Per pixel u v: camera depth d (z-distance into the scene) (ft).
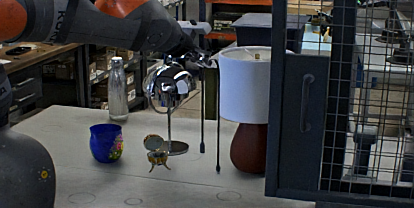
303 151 5.244
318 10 13.022
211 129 7.458
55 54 12.490
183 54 4.998
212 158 6.587
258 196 5.697
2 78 4.108
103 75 14.949
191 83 6.447
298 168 5.310
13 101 11.496
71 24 4.108
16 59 11.659
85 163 6.434
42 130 7.396
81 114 7.990
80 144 6.960
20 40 4.019
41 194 4.397
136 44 4.394
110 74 7.553
